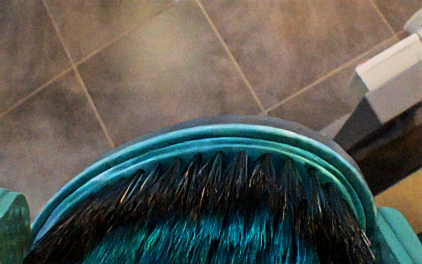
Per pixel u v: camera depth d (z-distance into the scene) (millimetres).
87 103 1086
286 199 97
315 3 1024
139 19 1093
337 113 983
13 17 1160
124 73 1080
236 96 1026
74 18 1125
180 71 1056
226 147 112
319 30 1014
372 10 999
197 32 1062
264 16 1040
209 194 103
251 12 1047
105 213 109
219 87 1035
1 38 1158
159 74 1064
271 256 101
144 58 1076
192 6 1074
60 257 120
